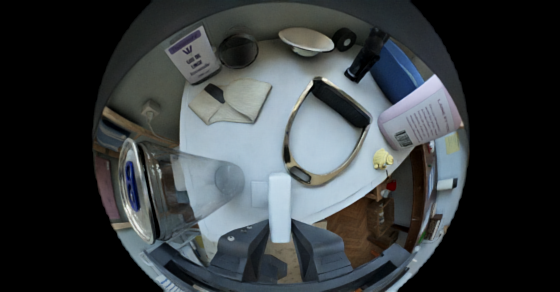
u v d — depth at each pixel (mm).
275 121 193
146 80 154
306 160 181
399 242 449
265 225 85
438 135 60
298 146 186
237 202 160
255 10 154
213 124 186
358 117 169
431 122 69
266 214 158
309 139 189
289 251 294
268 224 97
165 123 400
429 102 61
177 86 272
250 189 166
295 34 218
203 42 123
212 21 141
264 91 193
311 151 185
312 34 216
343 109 183
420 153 295
